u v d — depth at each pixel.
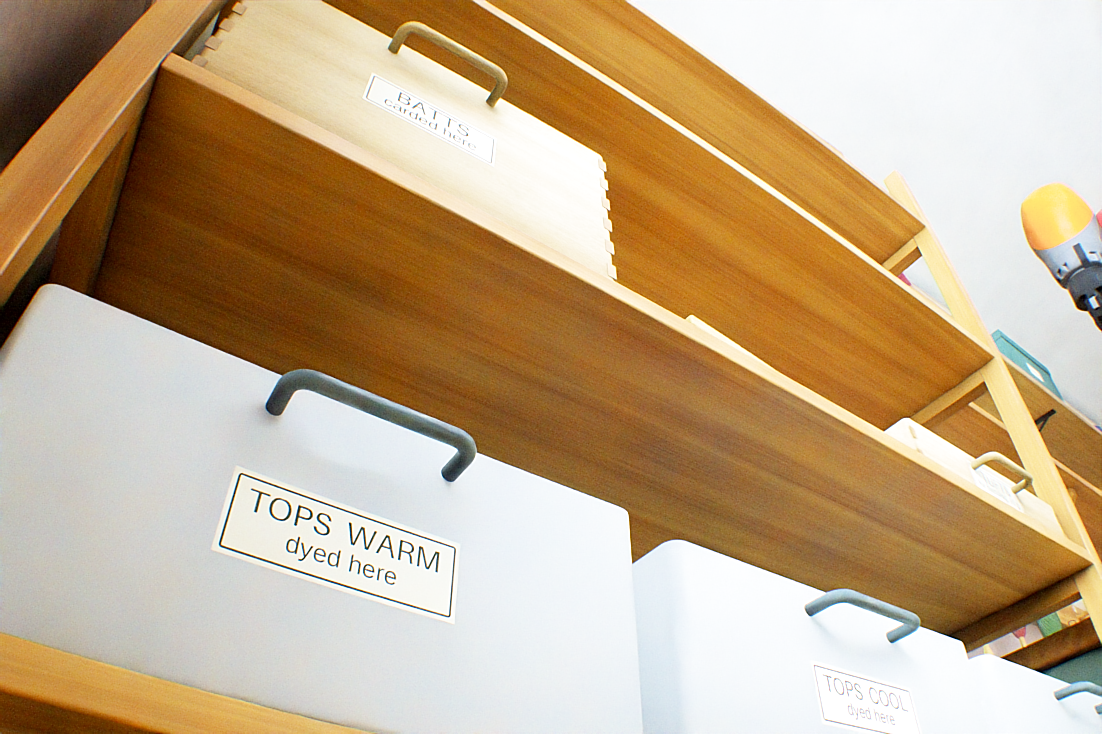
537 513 0.449
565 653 0.401
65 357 0.337
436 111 0.646
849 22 2.073
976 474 0.902
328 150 0.521
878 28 2.082
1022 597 1.012
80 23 0.555
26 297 0.768
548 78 0.879
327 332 0.645
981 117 2.272
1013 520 0.864
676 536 0.873
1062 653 1.009
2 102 0.474
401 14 0.821
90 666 0.263
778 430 0.738
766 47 2.138
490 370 0.678
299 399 0.401
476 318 0.635
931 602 1.012
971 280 2.754
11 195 0.354
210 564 0.323
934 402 1.284
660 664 0.474
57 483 0.304
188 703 0.276
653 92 1.260
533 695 0.376
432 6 0.816
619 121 0.920
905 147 2.361
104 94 0.428
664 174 0.973
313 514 0.367
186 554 0.320
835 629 0.559
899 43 2.111
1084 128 2.281
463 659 0.366
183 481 0.338
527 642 0.392
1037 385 2.101
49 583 0.280
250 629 0.317
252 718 0.287
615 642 0.424
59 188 0.373
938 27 2.070
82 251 0.548
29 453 0.304
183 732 0.269
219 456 0.356
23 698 0.246
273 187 0.541
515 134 0.699
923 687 0.582
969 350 1.196
